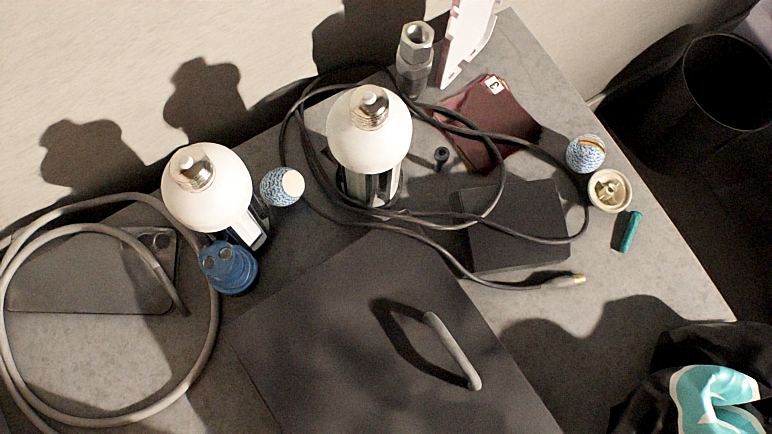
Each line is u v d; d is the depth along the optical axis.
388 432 0.403
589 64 1.056
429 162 0.515
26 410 0.445
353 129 0.372
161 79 0.440
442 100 0.532
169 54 0.419
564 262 0.490
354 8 0.498
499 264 0.463
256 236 0.478
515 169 0.514
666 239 0.496
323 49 0.531
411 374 0.415
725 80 1.230
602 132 0.525
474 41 0.532
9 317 0.474
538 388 0.461
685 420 0.389
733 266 1.303
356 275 0.435
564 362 0.467
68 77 0.379
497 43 0.550
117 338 0.470
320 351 0.419
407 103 0.520
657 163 1.327
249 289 0.451
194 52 0.433
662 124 1.216
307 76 0.559
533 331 0.474
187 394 0.458
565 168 0.510
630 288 0.484
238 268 0.415
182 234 0.496
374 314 0.427
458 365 0.393
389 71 0.532
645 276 0.487
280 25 0.463
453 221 0.492
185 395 0.458
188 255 0.491
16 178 0.440
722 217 1.337
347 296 0.431
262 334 0.422
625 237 0.490
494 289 0.484
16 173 0.435
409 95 0.523
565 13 0.767
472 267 0.465
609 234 0.497
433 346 0.421
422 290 0.432
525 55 0.547
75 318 0.475
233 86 0.504
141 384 0.460
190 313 0.462
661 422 0.419
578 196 0.507
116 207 0.577
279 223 0.499
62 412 0.452
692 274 0.487
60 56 0.357
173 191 0.362
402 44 0.446
